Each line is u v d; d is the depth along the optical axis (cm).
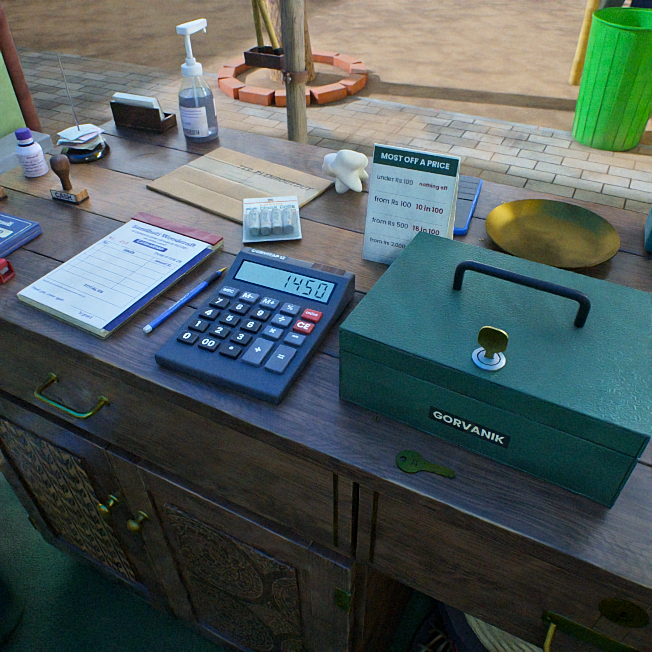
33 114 293.7
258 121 336.3
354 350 50.8
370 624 83.4
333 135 319.0
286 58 206.6
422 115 339.6
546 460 46.8
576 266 71.3
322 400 55.7
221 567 84.8
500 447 48.6
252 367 57.2
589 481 45.8
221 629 103.9
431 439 51.9
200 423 61.4
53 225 81.6
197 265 73.1
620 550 43.6
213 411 55.7
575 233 77.2
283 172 91.9
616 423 41.5
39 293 67.4
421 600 126.0
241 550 77.3
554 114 338.7
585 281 54.5
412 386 49.7
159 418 65.3
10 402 85.6
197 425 62.0
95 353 61.2
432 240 60.3
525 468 48.6
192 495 73.7
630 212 81.9
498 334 44.6
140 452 73.4
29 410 84.2
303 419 53.9
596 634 50.2
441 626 116.2
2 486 149.7
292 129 222.8
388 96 364.8
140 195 87.8
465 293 53.3
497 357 46.5
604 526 45.1
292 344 59.3
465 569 54.0
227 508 71.6
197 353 58.9
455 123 329.8
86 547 114.4
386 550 58.8
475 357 46.5
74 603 126.5
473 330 49.4
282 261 67.7
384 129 324.4
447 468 49.3
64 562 133.7
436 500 47.3
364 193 87.2
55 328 64.4
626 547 43.8
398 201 68.7
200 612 105.5
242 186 88.5
